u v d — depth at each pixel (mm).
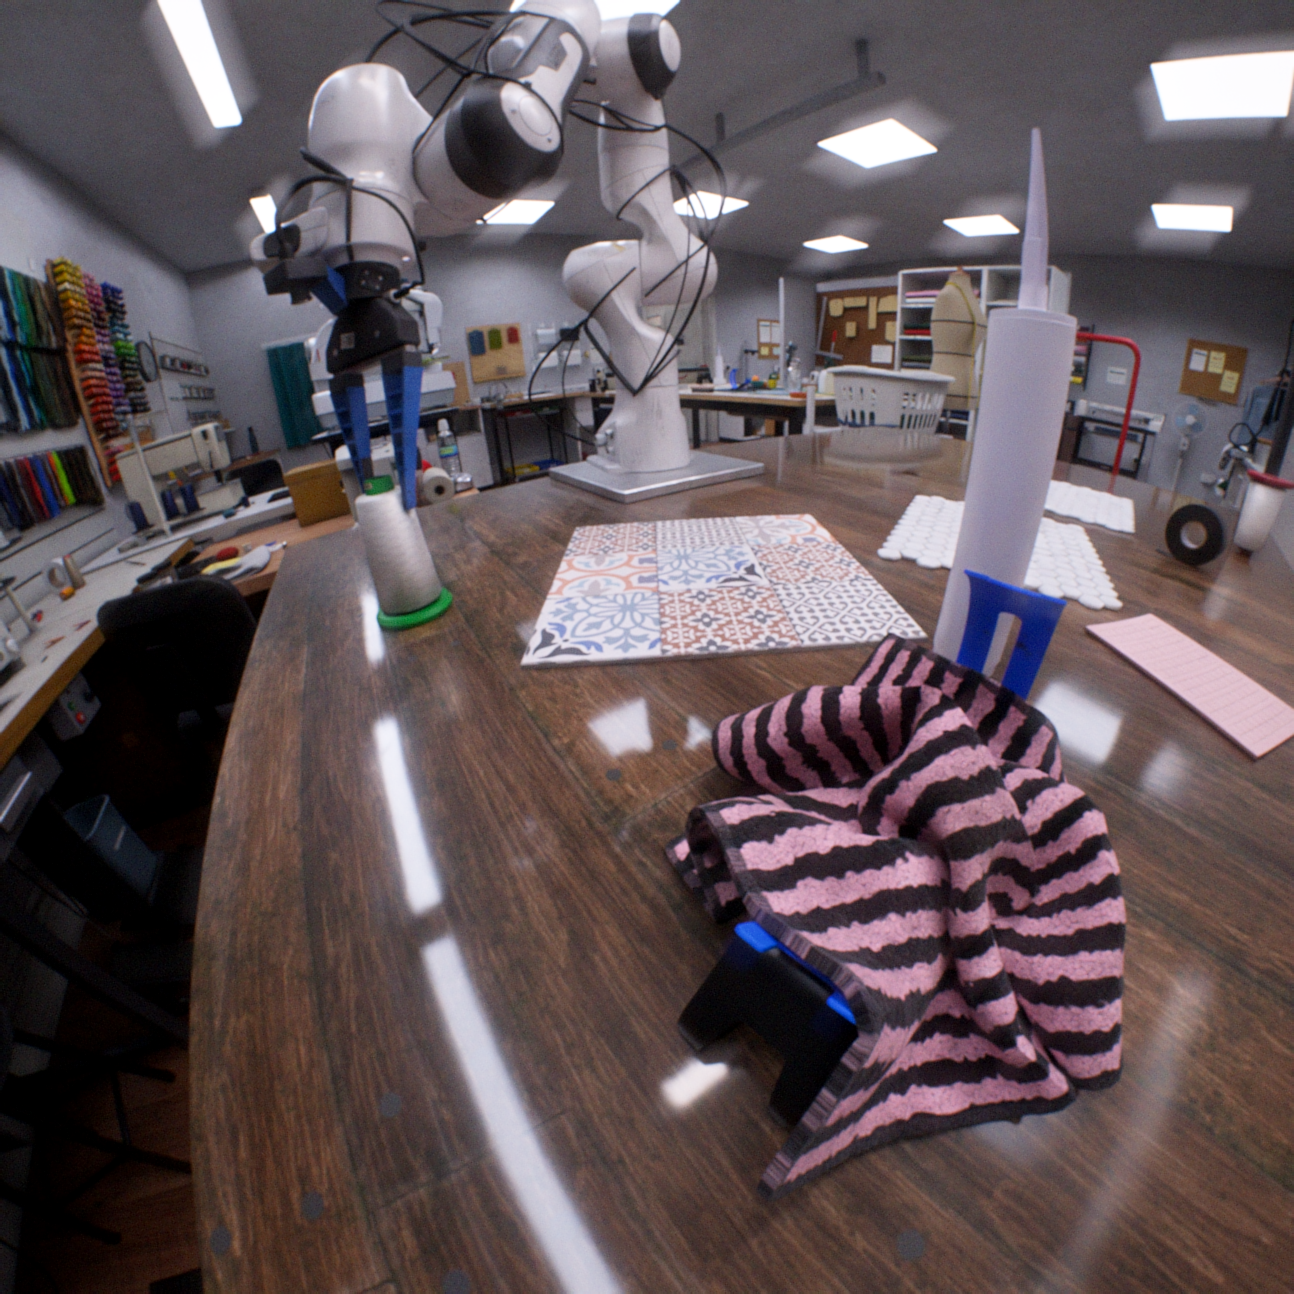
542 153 277
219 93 945
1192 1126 66
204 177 1502
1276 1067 67
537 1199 85
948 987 126
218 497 1541
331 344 320
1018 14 892
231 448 3409
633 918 171
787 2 1094
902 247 4753
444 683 316
